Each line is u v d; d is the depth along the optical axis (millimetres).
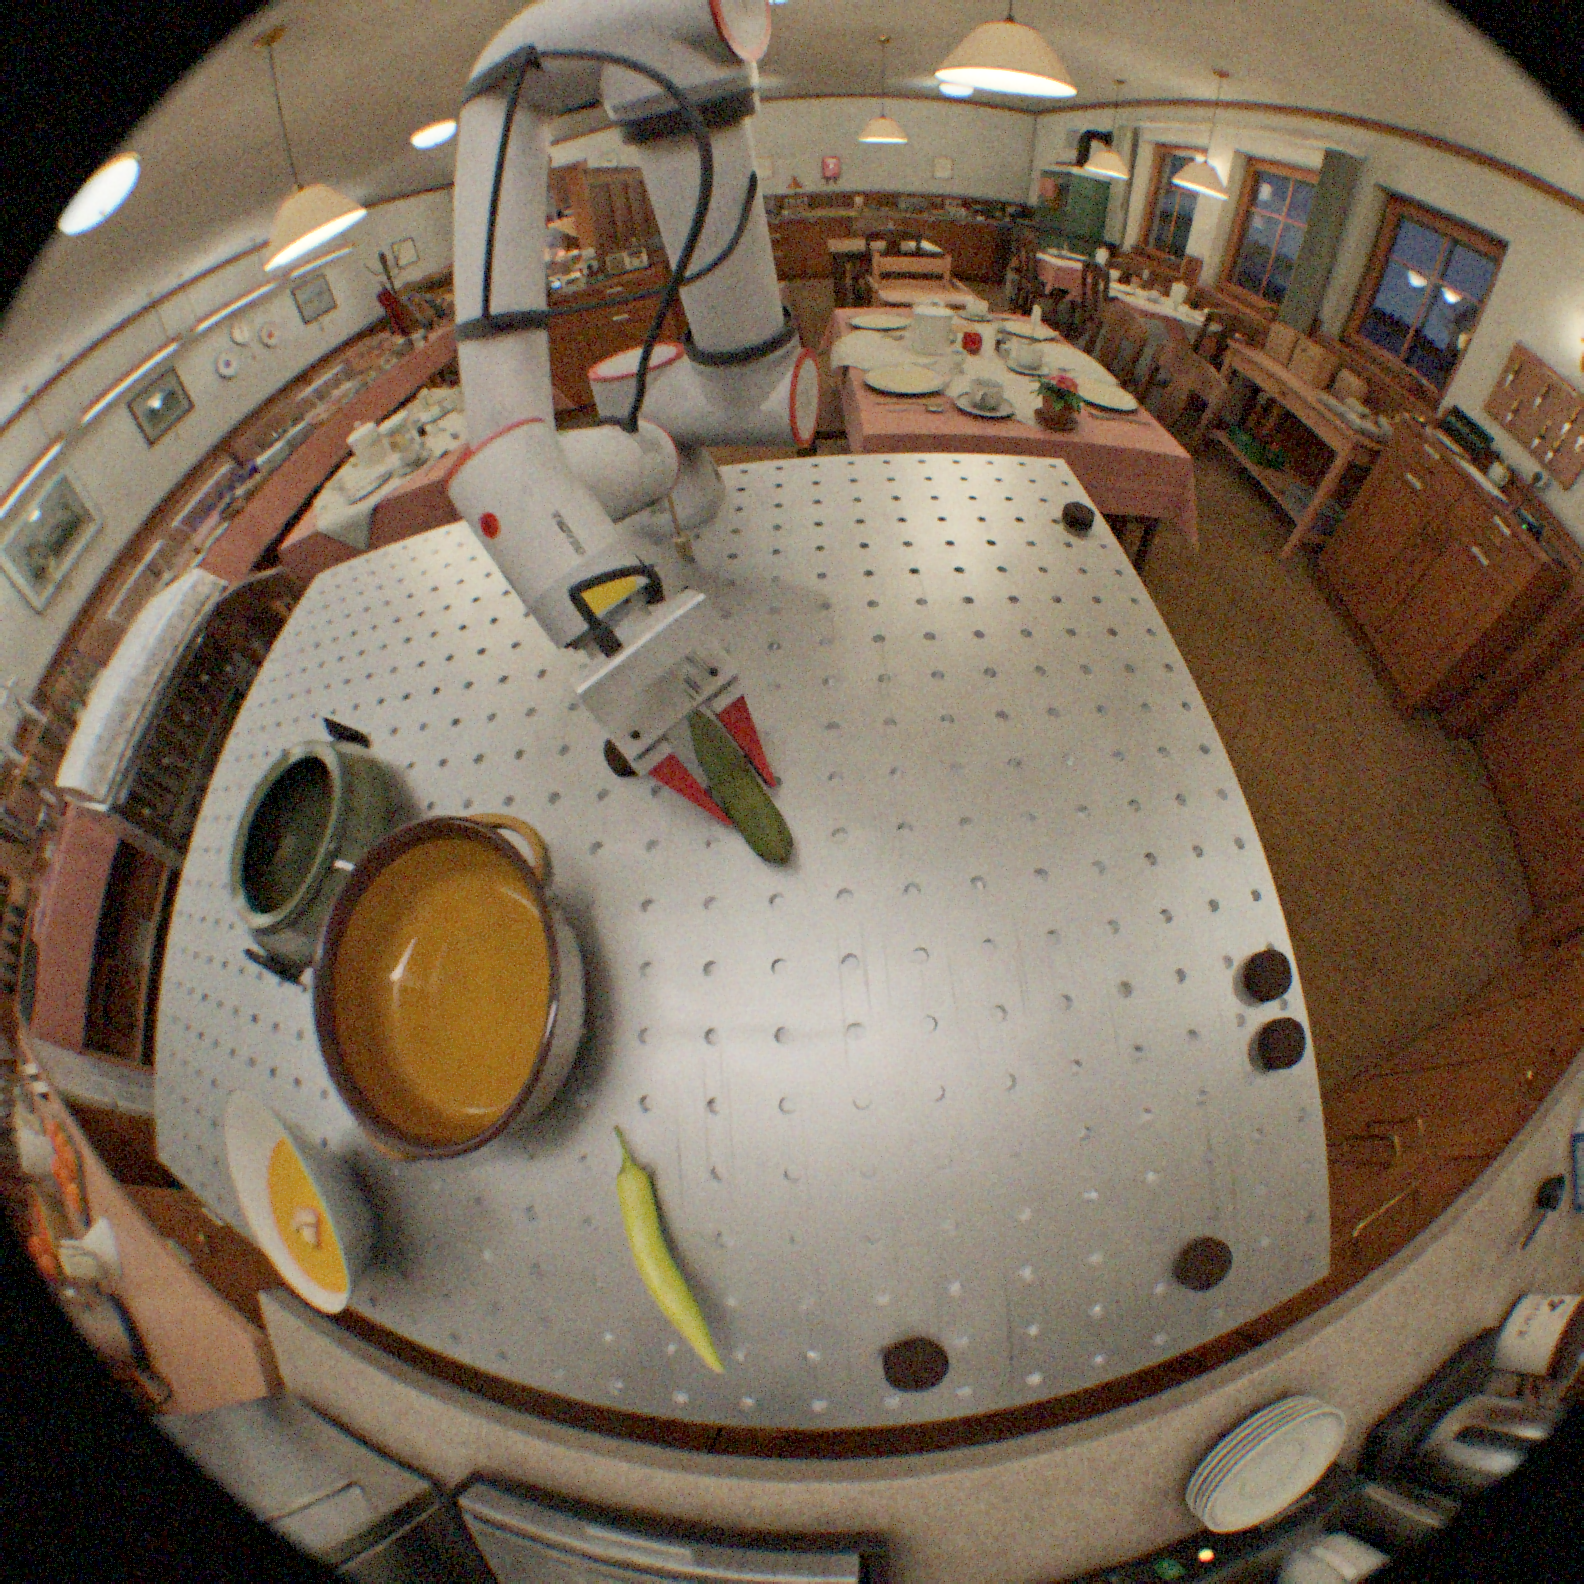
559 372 2413
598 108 2050
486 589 589
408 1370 157
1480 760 1465
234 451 1693
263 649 983
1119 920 383
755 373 430
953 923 387
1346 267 1220
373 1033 292
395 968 339
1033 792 440
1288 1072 307
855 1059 339
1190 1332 205
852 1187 293
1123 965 366
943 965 372
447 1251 233
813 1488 144
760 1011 355
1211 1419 142
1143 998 352
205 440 1432
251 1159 185
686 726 475
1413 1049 831
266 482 1497
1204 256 2187
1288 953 358
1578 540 641
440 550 650
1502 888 1158
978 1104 321
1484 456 986
